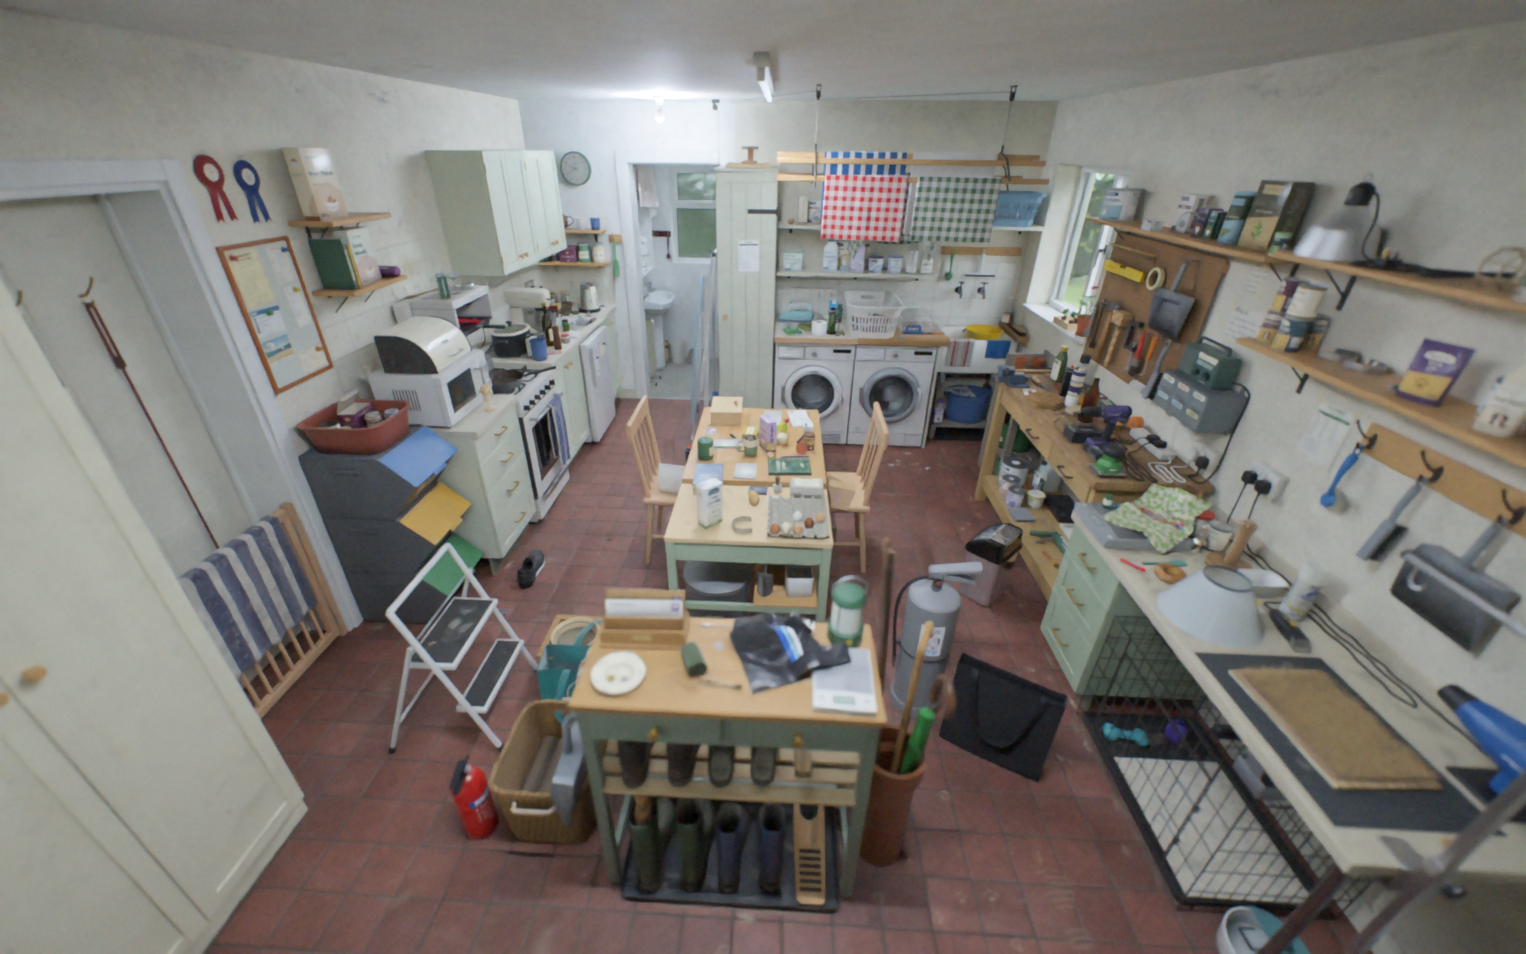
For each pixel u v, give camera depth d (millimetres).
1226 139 2542
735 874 1894
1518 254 1518
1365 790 1436
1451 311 1666
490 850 2045
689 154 4683
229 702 1813
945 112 4205
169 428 2268
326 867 1990
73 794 1413
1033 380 3616
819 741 1548
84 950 1453
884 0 1402
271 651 2770
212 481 2452
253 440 2444
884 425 3022
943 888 1952
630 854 2026
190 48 2071
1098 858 2040
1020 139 4262
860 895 1931
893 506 4042
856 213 3345
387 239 3132
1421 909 1690
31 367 1307
